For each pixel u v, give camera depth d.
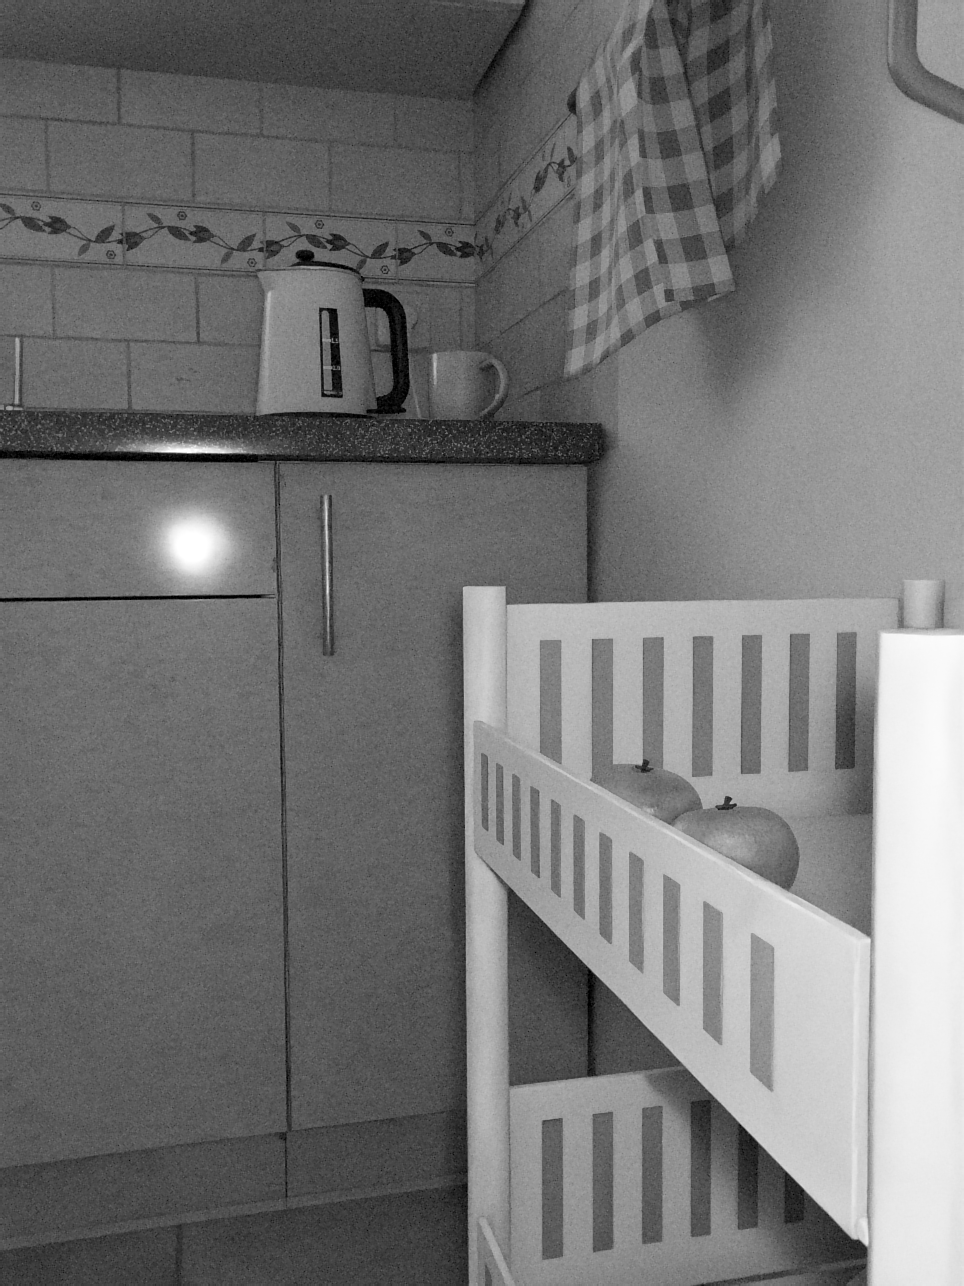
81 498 1.222
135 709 1.250
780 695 0.687
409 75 1.766
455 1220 1.366
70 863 1.246
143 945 1.270
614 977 0.424
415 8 1.552
